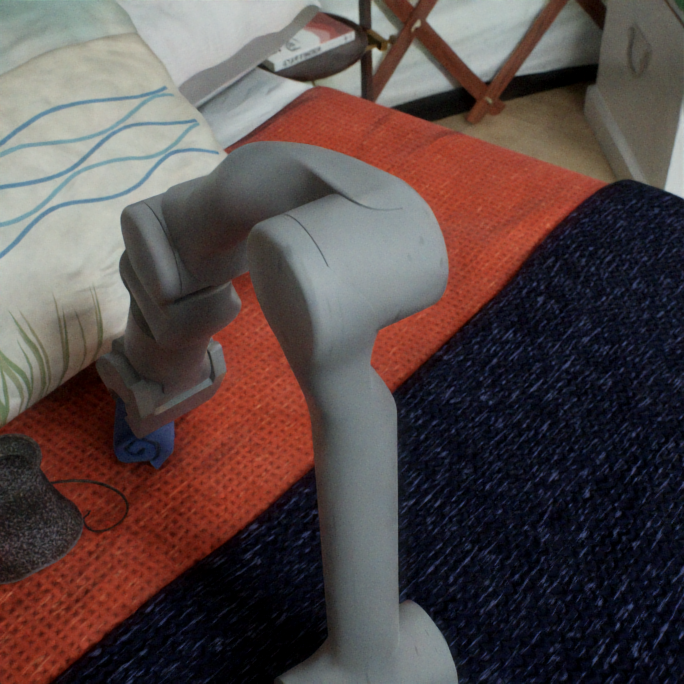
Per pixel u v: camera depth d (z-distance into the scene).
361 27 2.062
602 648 0.837
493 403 1.039
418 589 0.883
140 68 1.200
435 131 1.456
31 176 1.041
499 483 0.964
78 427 1.054
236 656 0.845
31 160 1.047
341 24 2.049
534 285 1.169
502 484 0.963
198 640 0.854
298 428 1.039
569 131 2.611
